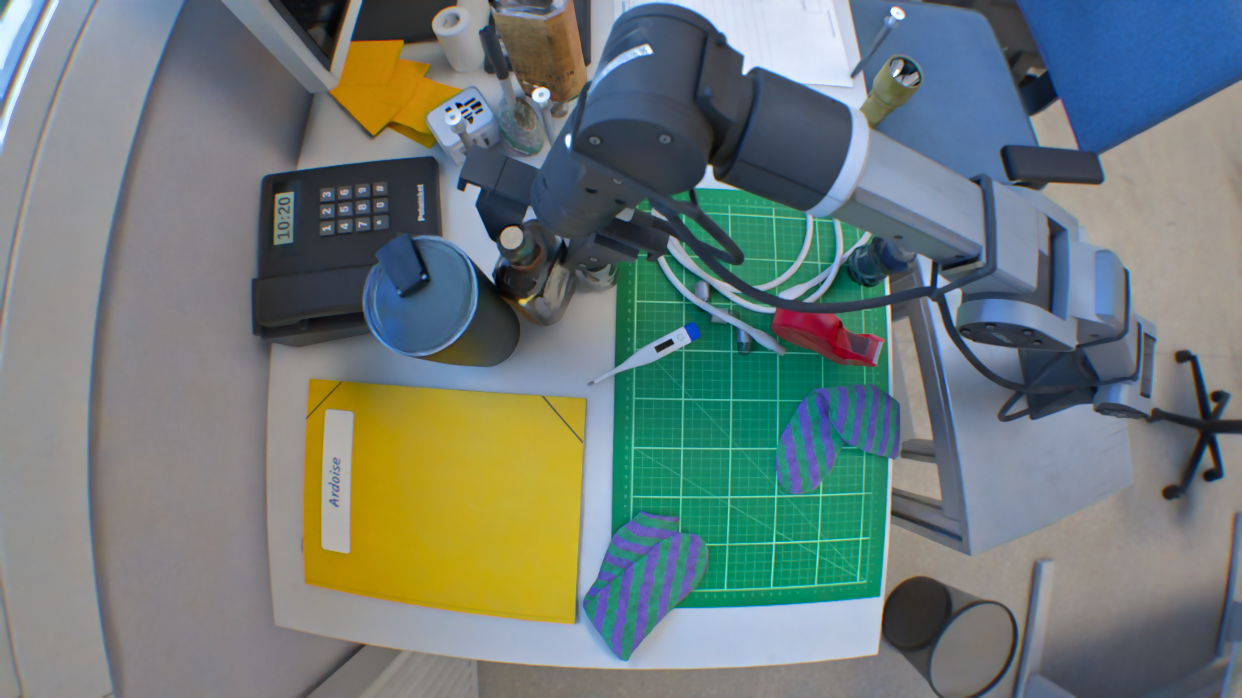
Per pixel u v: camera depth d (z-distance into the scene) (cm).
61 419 23.9
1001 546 120.9
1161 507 121.3
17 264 19.9
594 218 29.1
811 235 52.7
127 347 32.8
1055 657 117.1
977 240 23.0
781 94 19.5
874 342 47.0
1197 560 119.1
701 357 52.1
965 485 49.1
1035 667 113.2
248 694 43.8
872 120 47.1
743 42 55.9
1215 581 118.0
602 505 50.9
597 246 35.1
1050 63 74.8
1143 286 128.6
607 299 52.9
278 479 50.9
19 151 18.7
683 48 18.9
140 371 34.4
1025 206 23.9
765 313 52.2
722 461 51.1
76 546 24.1
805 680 117.8
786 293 51.7
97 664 23.6
